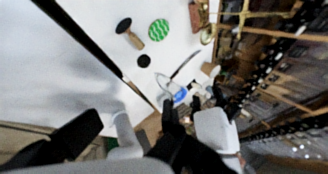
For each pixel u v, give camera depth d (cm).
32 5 24.5
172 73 57.0
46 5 53.6
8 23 24.4
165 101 9.3
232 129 21.2
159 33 37.0
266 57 126.1
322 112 114.0
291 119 148.6
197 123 27.4
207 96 118.4
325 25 75.6
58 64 33.0
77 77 38.1
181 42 47.0
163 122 6.5
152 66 46.0
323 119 118.1
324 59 116.7
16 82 30.7
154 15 33.7
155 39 37.4
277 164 322.1
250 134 260.4
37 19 26.0
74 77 37.6
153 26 34.3
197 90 91.4
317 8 74.3
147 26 34.5
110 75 44.5
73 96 41.5
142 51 38.9
